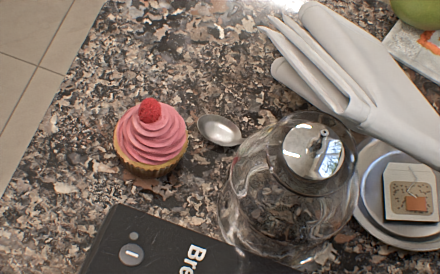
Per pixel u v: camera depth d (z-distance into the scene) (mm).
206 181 1129
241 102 1173
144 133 1080
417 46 1220
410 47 1218
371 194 1138
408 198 1130
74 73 1171
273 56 1202
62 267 1074
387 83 1069
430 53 1217
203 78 1182
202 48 1199
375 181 1145
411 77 1206
